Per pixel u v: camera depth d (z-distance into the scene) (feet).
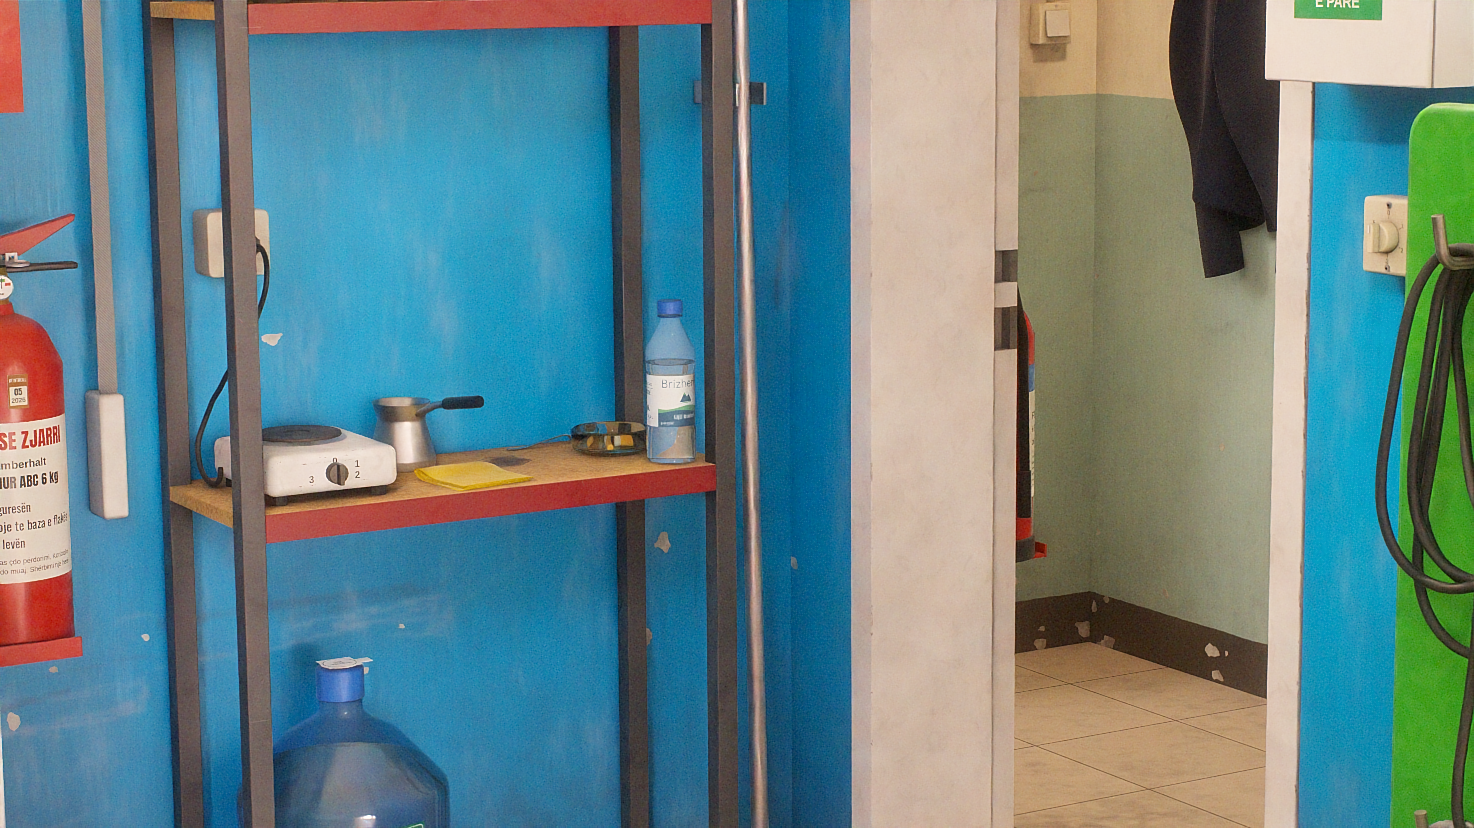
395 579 12.759
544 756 13.264
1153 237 19.321
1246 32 17.739
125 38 11.817
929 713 13.481
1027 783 16.922
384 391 12.613
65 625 11.491
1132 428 19.691
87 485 11.983
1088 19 19.598
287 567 12.488
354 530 11.599
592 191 13.006
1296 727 10.816
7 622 11.317
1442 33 9.461
